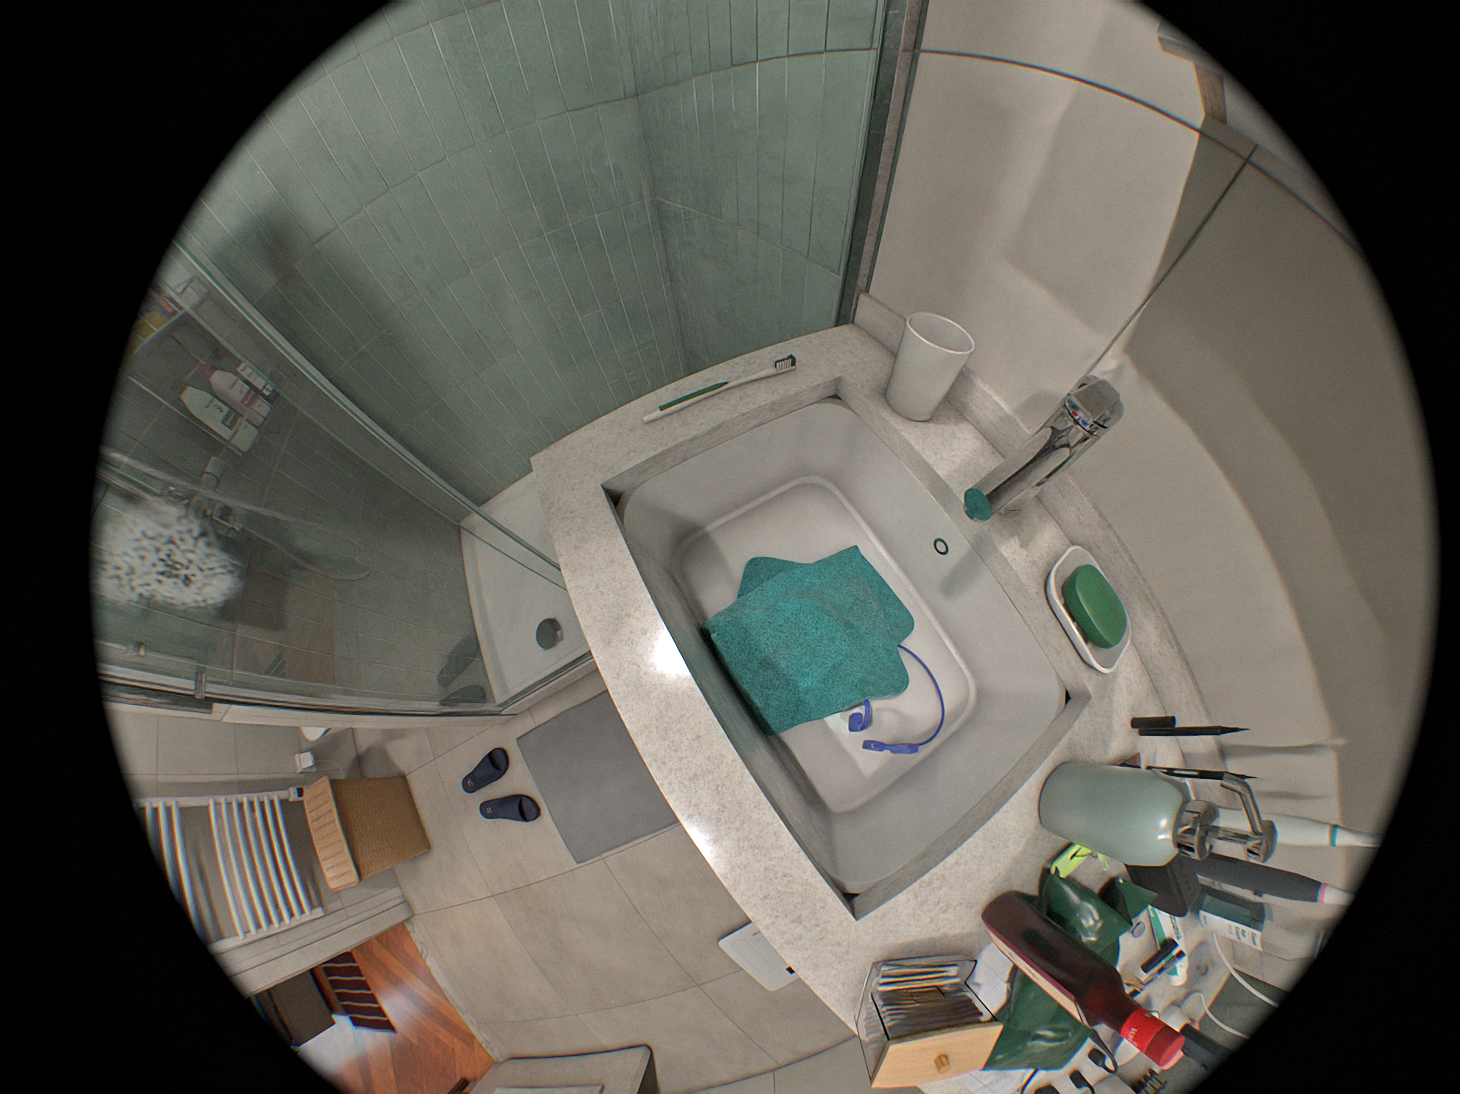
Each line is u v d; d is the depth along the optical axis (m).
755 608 0.389
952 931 0.163
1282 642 0.091
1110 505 0.236
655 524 0.394
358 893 0.436
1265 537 0.098
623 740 0.970
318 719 0.312
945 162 0.167
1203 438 0.128
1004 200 0.157
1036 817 0.196
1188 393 0.125
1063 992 0.065
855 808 0.339
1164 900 0.108
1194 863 0.114
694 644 0.329
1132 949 0.112
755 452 0.404
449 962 0.522
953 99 0.111
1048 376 0.235
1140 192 0.070
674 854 0.842
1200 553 0.159
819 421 0.410
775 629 0.371
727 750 0.227
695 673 0.267
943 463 0.319
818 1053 0.499
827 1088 0.343
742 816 0.209
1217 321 0.079
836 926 0.173
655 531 0.397
